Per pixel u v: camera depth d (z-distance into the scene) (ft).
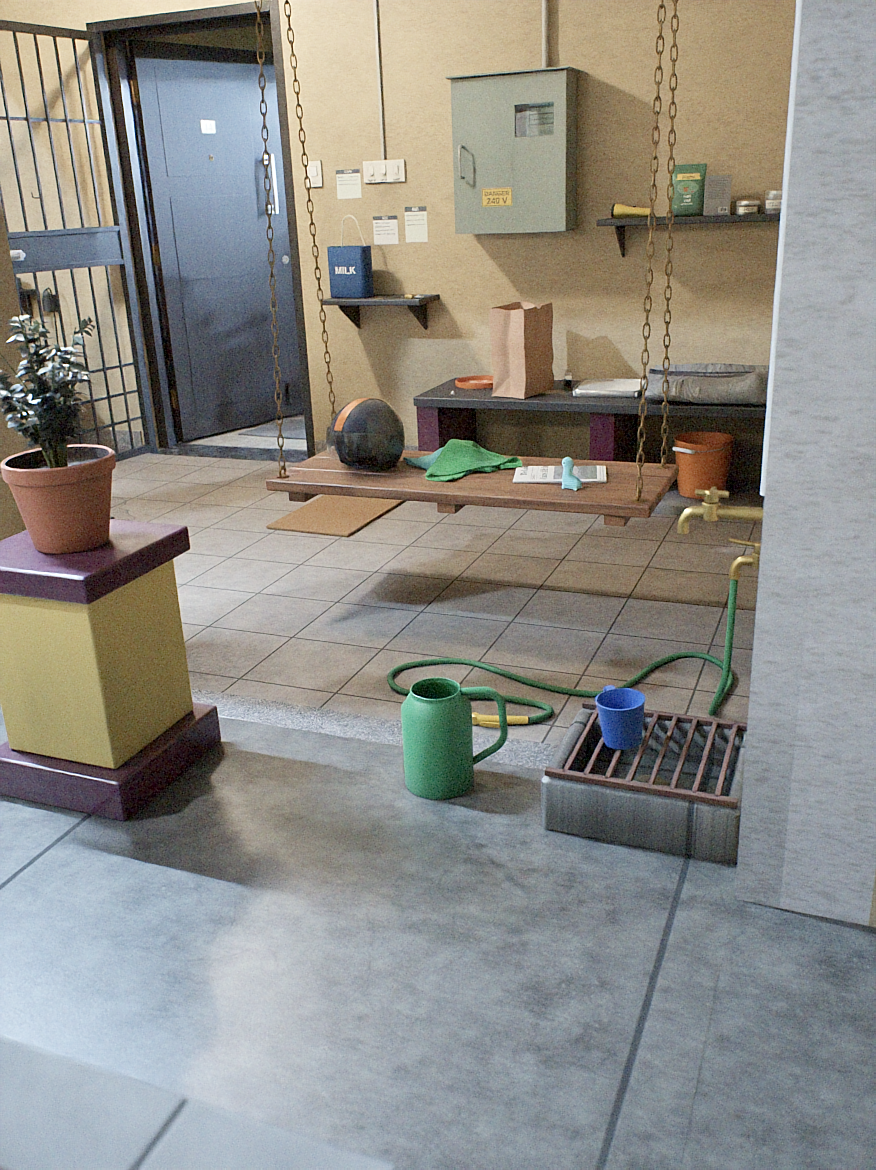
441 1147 4.736
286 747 8.260
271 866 6.790
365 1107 4.962
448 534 13.252
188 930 6.225
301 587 11.657
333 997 5.654
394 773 7.821
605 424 13.500
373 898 6.438
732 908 6.216
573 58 13.557
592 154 13.875
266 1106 4.991
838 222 4.840
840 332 4.998
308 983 5.763
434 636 10.213
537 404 13.648
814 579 5.453
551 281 14.658
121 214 16.783
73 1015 5.607
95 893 6.598
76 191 16.049
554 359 15.027
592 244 14.275
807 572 5.454
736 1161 4.611
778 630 5.620
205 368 18.889
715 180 13.042
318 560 12.505
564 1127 4.810
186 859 6.901
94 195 16.352
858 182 4.754
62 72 16.397
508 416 15.590
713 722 7.423
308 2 14.586
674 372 13.475
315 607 11.069
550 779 6.915
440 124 14.485
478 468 10.509
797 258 4.958
